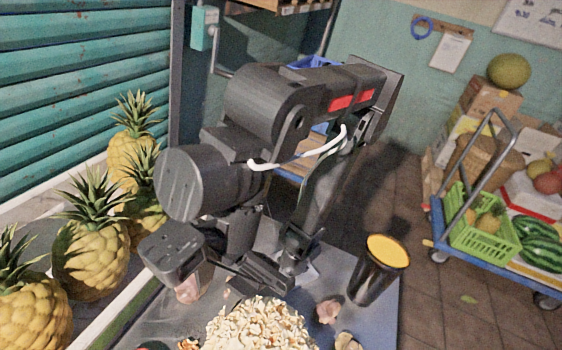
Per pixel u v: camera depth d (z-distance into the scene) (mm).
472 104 2367
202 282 377
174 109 1305
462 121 2457
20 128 757
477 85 2411
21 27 675
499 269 1698
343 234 1932
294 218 573
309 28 2960
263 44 2139
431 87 2813
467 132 2308
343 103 354
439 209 2051
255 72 267
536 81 2511
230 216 301
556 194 2133
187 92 1484
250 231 316
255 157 271
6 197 796
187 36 1252
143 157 534
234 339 442
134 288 498
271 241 744
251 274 320
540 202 2035
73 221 470
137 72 1052
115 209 561
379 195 2381
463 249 1741
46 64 756
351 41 2878
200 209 232
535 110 2605
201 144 257
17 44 684
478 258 1731
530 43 2413
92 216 411
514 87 2257
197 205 231
